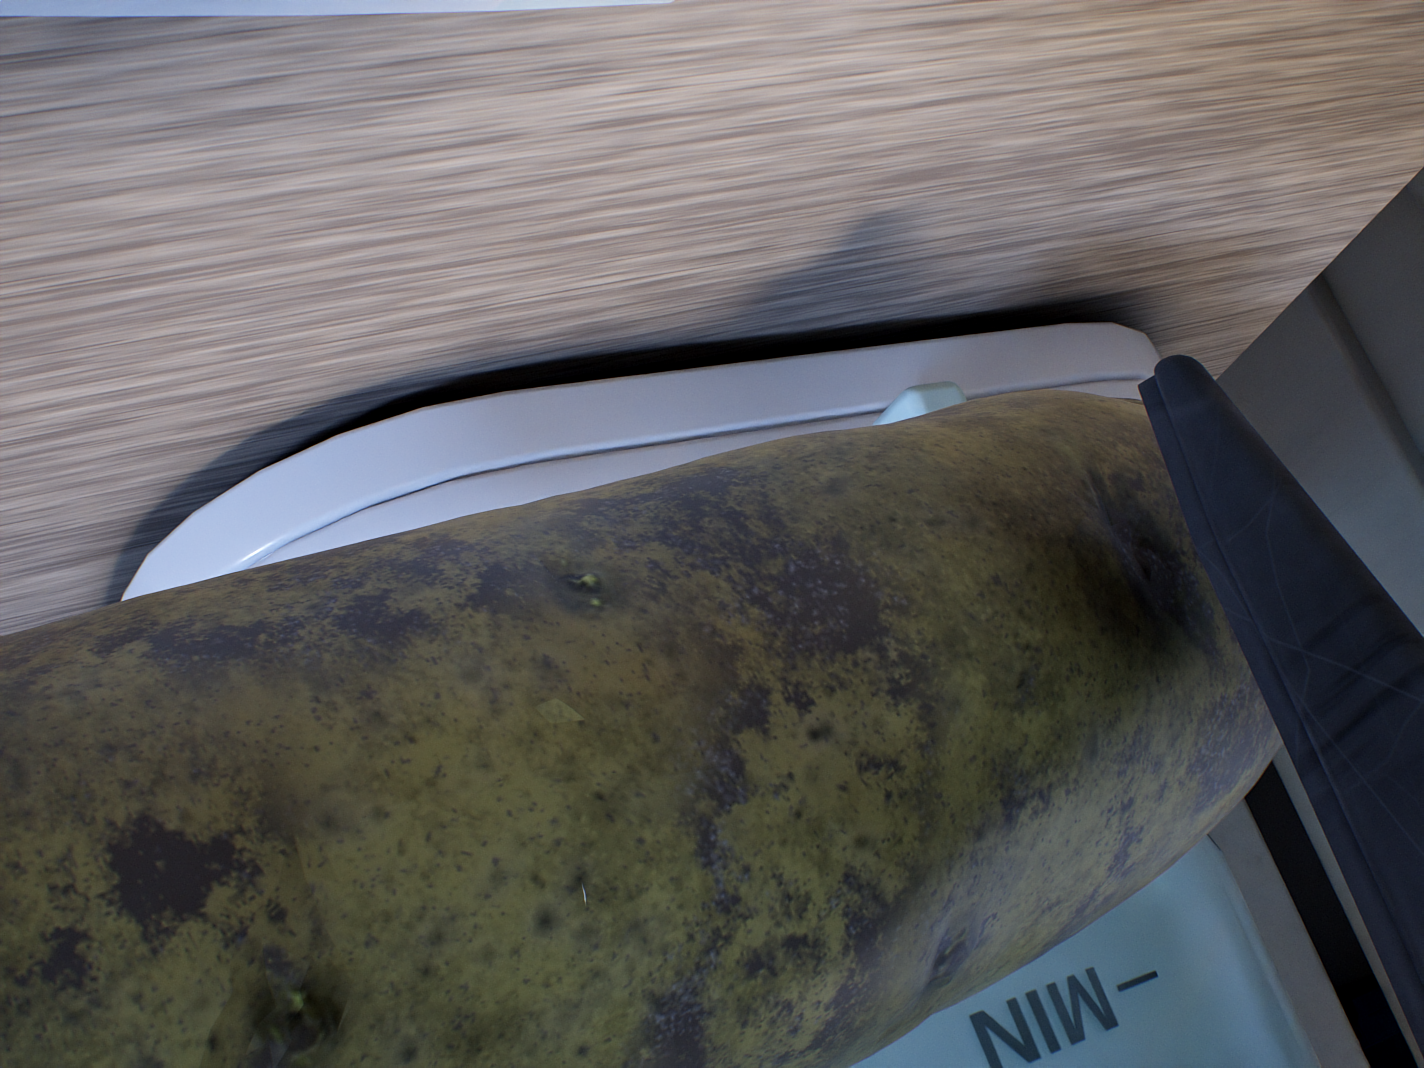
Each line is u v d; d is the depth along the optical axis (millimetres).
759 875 82
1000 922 94
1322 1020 488
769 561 89
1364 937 504
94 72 152
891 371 252
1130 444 102
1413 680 70
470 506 215
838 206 223
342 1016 74
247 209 178
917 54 199
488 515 93
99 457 209
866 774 85
